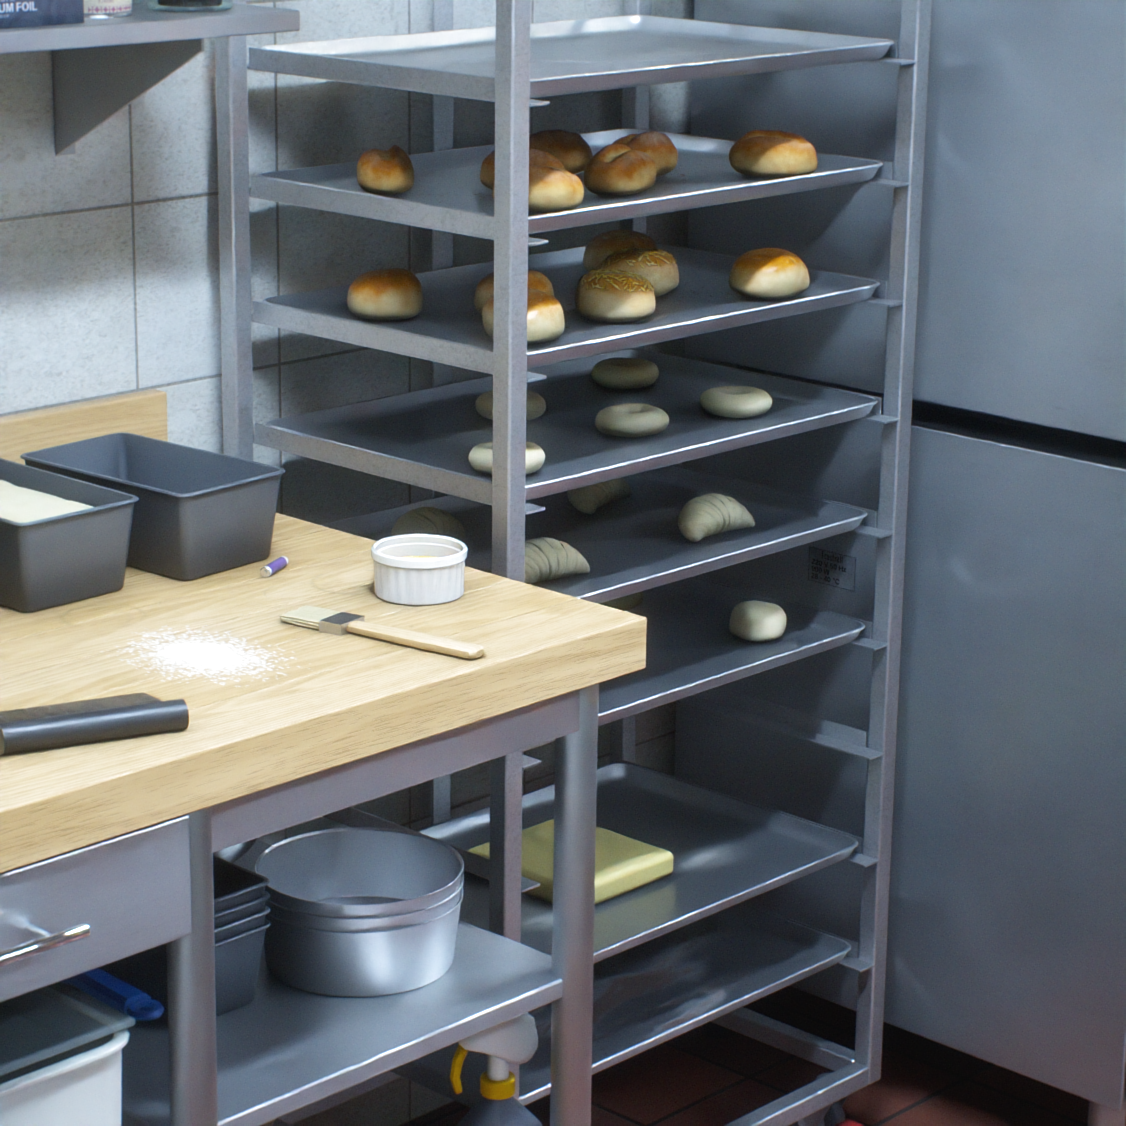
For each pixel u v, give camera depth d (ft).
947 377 11.184
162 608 8.833
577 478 9.795
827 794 12.010
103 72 9.511
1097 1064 11.308
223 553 9.194
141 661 8.327
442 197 10.182
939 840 11.643
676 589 11.827
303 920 8.909
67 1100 7.641
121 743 7.650
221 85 10.077
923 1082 12.469
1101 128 10.501
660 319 10.413
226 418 10.401
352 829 9.467
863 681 11.761
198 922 7.881
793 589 11.928
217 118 10.125
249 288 10.287
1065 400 10.828
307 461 10.900
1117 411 10.679
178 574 9.109
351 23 10.631
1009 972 11.524
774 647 11.105
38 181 9.761
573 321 10.355
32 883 7.313
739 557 10.567
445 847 9.334
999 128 10.805
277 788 8.012
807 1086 11.491
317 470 10.946
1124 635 10.843
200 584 9.088
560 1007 9.151
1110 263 10.581
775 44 10.951
